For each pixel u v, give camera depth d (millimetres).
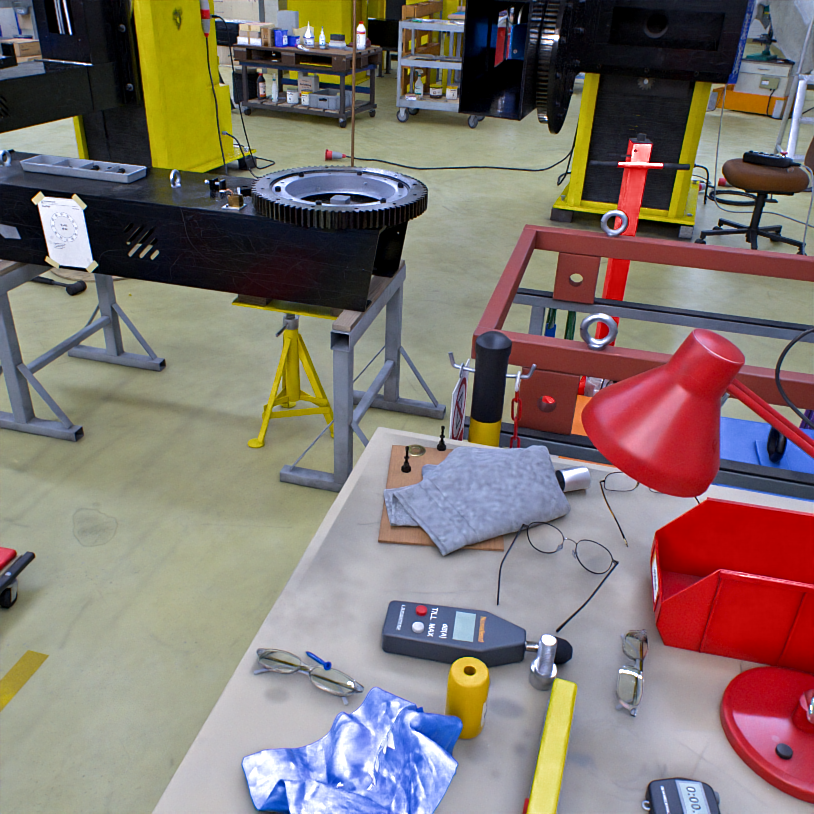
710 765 848
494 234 4997
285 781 754
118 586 2180
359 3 10213
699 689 934
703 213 5576
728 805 809
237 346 3487
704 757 856
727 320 2314
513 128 7975
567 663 960
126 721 1809
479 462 1209
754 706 892
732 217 5515
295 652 958
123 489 2560
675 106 4725
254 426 2920
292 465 2604
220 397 3095
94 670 1930
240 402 3067
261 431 2803
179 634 2038
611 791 817
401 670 941
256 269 2406
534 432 1725
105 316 3187
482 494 1172
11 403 2774
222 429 2894
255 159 6206
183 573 2233
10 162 2728
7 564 2113
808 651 948
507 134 7707
